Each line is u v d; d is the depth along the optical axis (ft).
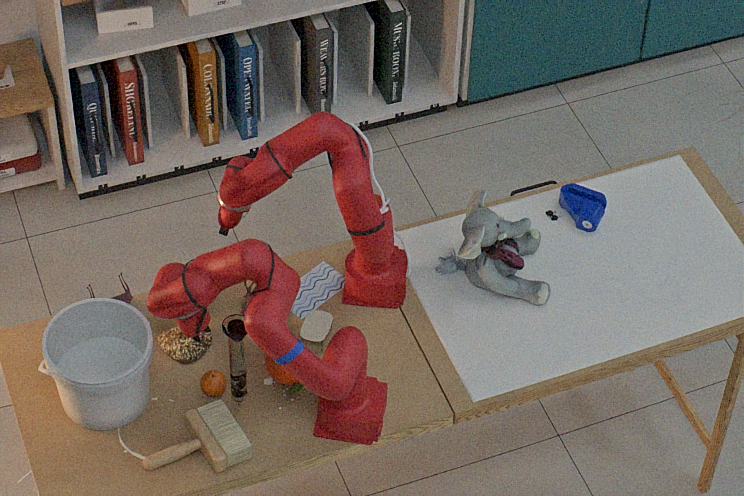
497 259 12.716
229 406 11.843
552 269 13.031
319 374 10.897
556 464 14.716
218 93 17.117
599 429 15.036
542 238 13.276
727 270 13.113
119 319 11.786
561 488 14.519
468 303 12.720
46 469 11.306
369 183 11.597
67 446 11.469
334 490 14.372
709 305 12.825
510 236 12.633
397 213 16.965
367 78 17.693
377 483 14.457
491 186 17.331
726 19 18.722
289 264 12.916
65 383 11.198
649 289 12.923
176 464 11.426
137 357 11.790
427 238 13.209
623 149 17.855
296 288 11.066
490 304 12.725
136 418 11.702
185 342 12.105
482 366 12.262
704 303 12.839
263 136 17.240
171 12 16.119
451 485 14.485
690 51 19.137
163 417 11.727
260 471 11.432
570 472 14.656
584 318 12.666
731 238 13.379
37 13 16.522
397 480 14.494
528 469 14.659
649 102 18.442
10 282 15.932
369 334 12.434
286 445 11.615
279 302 10.882
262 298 10.872
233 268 10.945
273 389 11.986
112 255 16.292
